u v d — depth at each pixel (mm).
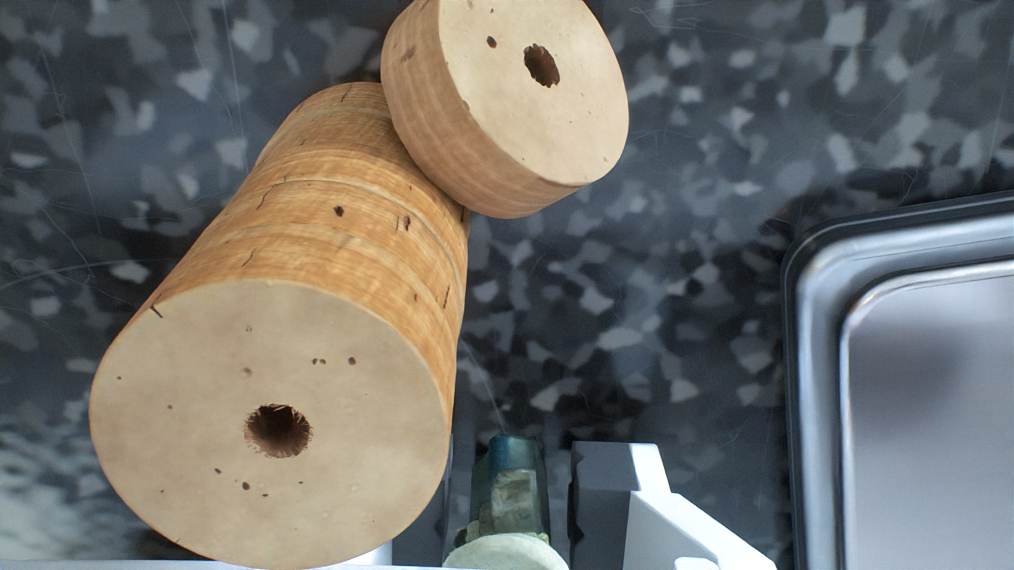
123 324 150
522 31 110
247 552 87
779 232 144
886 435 142
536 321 151
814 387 143
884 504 148
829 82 133
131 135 135
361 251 84
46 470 163
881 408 140
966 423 141
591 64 117
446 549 174
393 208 97
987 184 140
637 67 131
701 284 148
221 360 78
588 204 141
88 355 152
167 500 84
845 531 152
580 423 161
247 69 130
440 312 89
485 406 159
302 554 88
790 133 136
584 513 140
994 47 131
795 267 137
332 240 83
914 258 132
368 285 79
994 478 146
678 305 150
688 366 155
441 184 109
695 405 159
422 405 81
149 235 142
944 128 136
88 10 127
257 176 104
